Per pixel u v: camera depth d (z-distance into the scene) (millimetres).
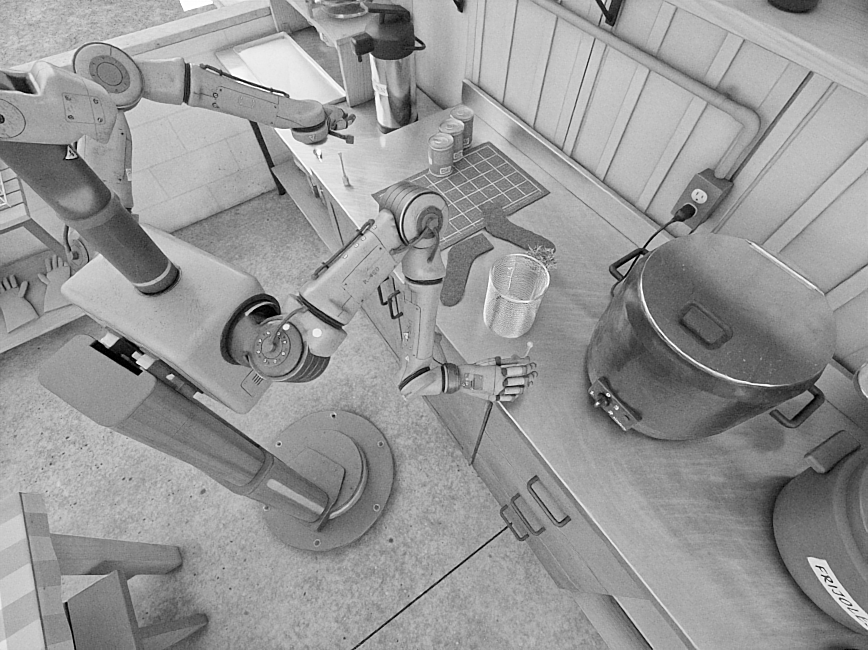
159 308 603
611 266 831
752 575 756
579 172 1193
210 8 3789
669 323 669
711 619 724
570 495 841
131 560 1301
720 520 802
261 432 1812
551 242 1152
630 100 983
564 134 1211
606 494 828
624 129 1036
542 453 870
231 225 2432
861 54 487
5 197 1476
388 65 1344
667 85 903
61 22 3746
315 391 1906
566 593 1504
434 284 721
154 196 2207
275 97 828
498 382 832
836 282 821
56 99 397
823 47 495
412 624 1462
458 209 1224
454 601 1495
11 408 1879
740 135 804
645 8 864
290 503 1201
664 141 971
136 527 1627
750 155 842
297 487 1198
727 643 707
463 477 1709
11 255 2025
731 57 776
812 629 715
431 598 1500
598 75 1029
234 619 1475
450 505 1656
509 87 1302
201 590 1520
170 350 570
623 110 1010
